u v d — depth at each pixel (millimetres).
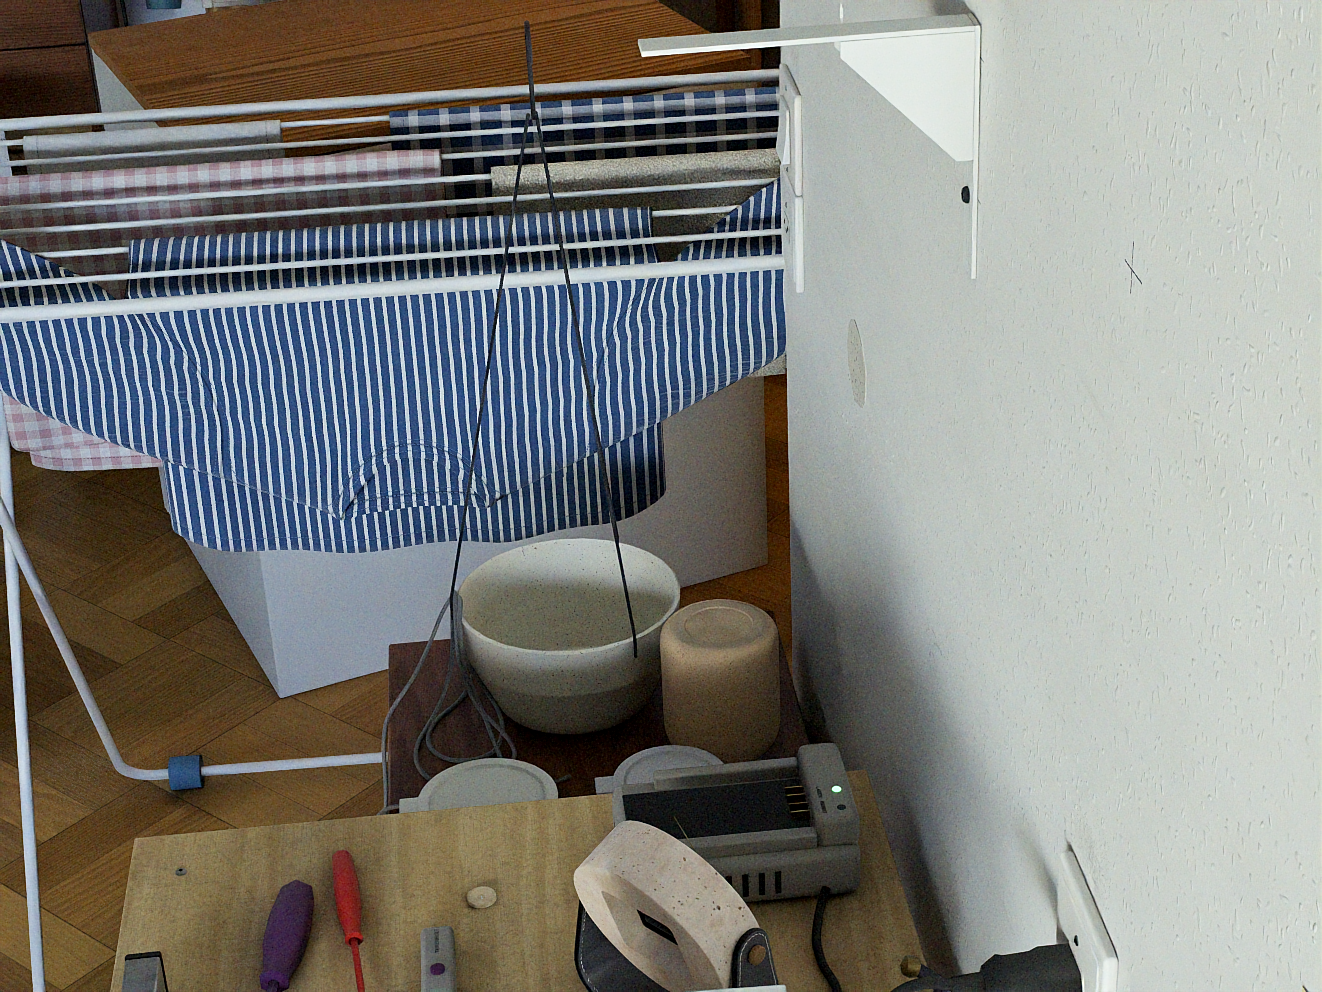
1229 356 878
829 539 1997
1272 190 815
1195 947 991
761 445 3436
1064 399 1136
